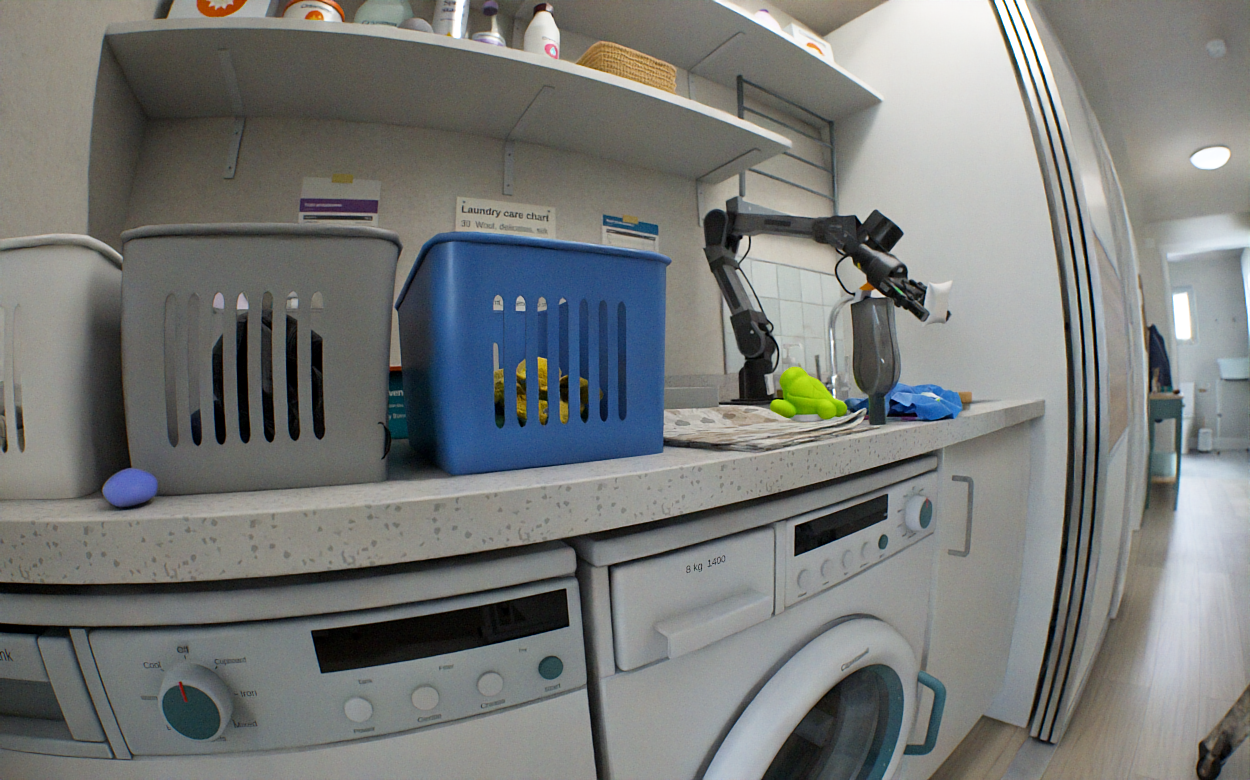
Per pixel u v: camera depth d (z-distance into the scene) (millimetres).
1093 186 1051
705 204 1229
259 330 271
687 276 1191
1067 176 857
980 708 934
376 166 799
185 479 242
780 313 1359
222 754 213
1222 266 3416
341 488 294
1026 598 1014
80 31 253
